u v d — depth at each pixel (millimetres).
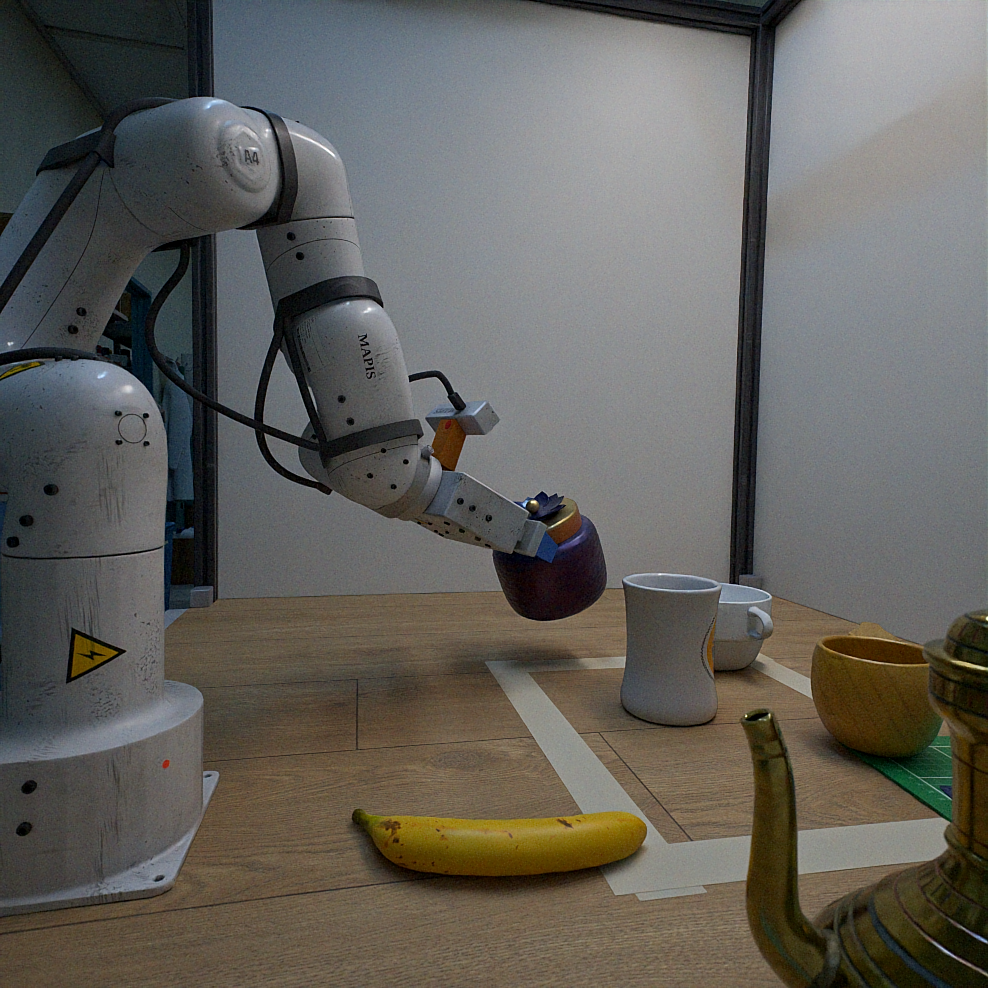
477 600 1077
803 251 1092
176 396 4823
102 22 2974
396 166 1083
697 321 1205
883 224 929
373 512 1102
